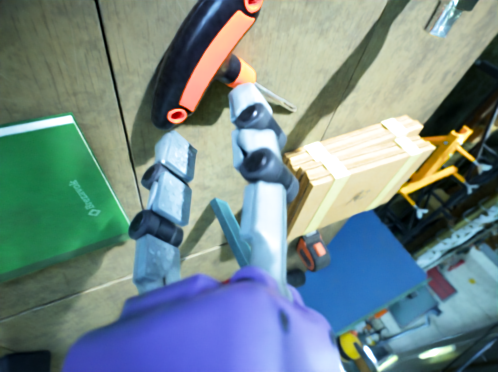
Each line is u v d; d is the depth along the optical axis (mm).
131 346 57
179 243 114
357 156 322
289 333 51
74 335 440
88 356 63
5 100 154
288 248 597
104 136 198
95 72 164
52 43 144
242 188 332
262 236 73
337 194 322
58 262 263
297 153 315
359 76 274
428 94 362
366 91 297
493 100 1815
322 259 545
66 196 208
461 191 2131
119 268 345
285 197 86
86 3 138
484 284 9209
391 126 353
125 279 374
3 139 157
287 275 710
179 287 65
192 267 444
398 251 1239
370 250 1212
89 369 61
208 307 52
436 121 2385
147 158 231
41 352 423
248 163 86
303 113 277
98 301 388
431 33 218
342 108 301
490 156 4307
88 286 345
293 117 275
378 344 13732
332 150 320
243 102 109
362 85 287
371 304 1052
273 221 77
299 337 54
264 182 84
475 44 323
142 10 151
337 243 1202
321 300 1023
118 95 181
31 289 296
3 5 125
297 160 307
